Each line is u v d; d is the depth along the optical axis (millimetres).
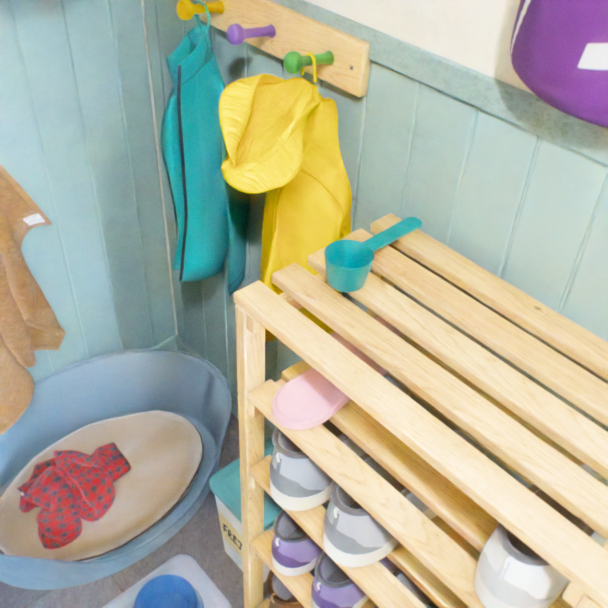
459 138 961
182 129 1260
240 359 1001
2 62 1301
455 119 953
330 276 939
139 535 1603
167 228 1772
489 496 714
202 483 1744
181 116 1249
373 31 989
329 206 1139
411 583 1123
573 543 677
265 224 1245
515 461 752
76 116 1457
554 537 681
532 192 908
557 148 855
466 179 981
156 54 1467
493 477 731
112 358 1798
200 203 1342
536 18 694
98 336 1815
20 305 1452
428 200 1053
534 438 771
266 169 1023
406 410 795
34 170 1456
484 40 870
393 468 942
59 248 1596
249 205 1415
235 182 1043
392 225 995
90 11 1363
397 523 880
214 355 1876
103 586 1545
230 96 1011
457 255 1016
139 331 1906
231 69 1291
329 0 1038
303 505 1083
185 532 1648
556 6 668
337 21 1031
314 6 1057
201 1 1243
